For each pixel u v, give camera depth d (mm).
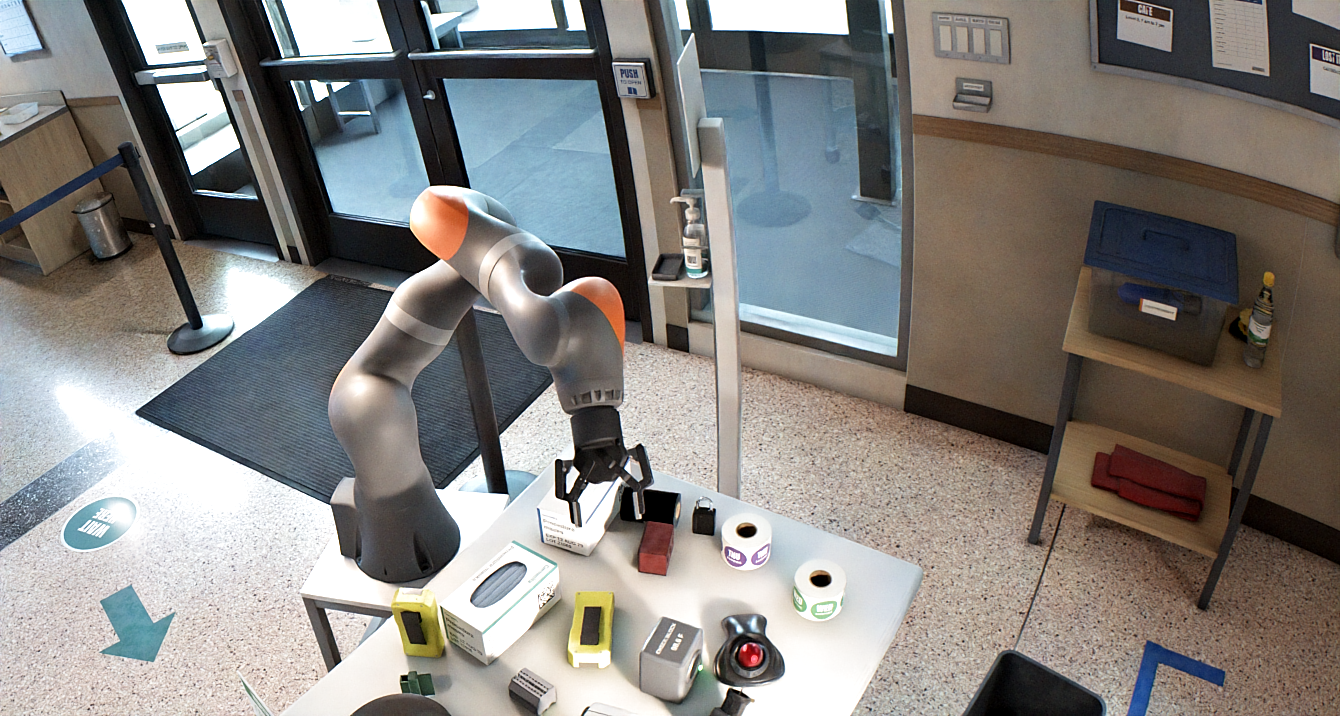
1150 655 1129
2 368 5039
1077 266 1441
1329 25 493
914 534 1812
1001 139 1511
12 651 3061
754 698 1095
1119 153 1216
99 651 2895
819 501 2070
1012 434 1793
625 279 3024
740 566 1281
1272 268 878
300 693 2421
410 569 1862
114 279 5462
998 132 1511
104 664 2835
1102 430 1473
